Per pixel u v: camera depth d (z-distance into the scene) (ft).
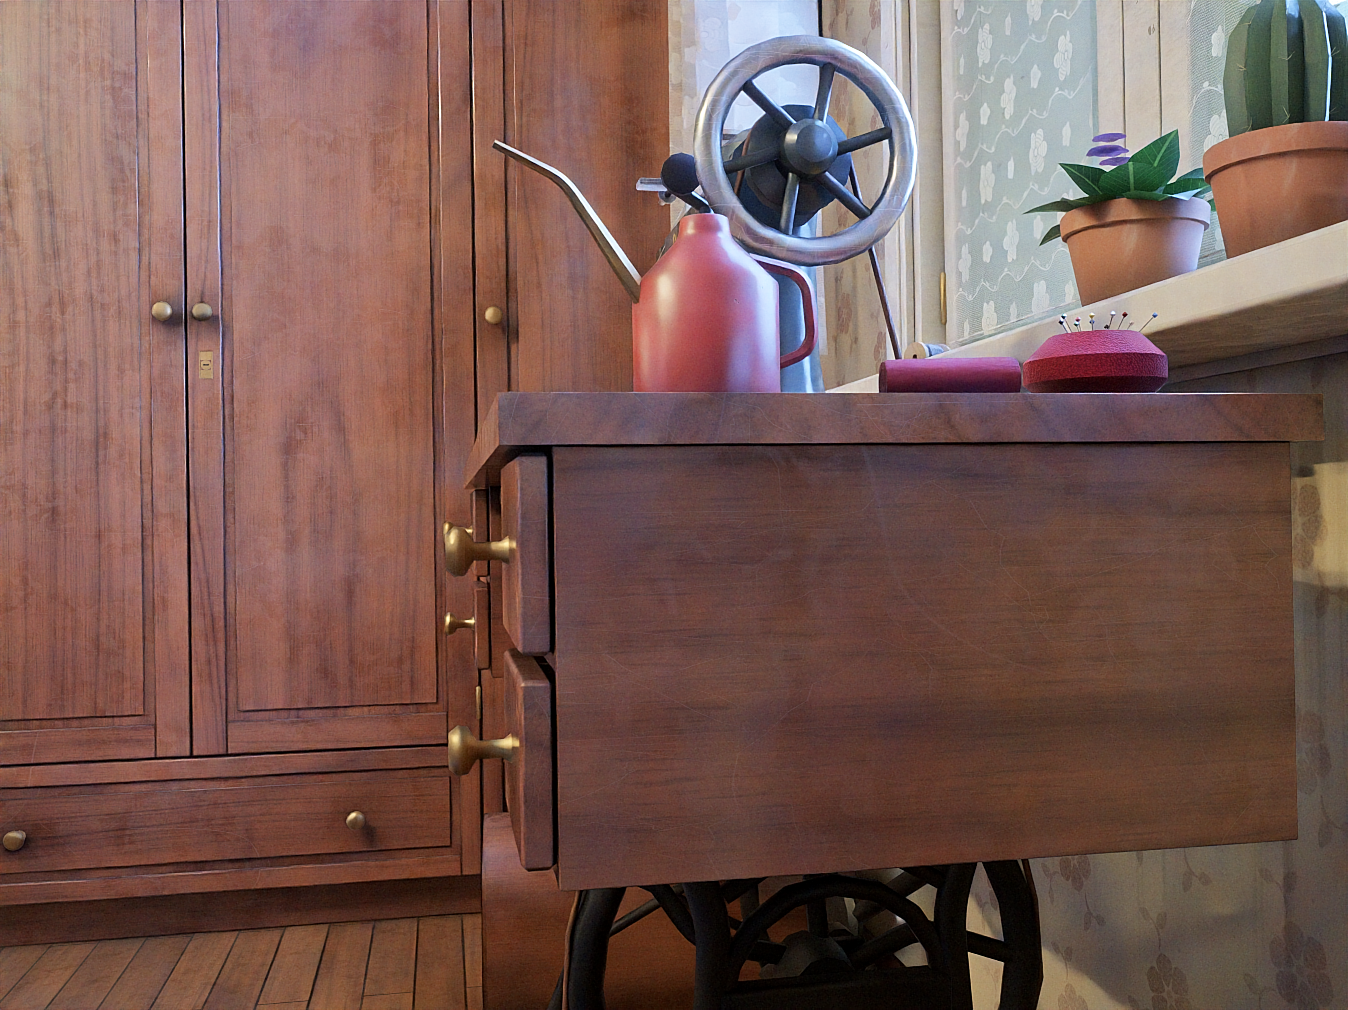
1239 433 2.042
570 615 1.858
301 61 6.890
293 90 6.880
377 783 6.918
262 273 6.840
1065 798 1.998
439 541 7.011
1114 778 2.013
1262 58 2.549
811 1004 2.461
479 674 7.087
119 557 6.691
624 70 7.215
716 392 1.886
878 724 1.943
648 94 7.238
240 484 6.807
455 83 7.033
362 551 6.919
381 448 6.944
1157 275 3.056
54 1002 5.932
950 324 5.057
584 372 7.153
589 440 1.850
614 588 1.871
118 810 6.676
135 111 6.731
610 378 7.180
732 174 2.806
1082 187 3.219
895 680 1.949
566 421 1.844
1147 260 3.051
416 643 6.966
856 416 1.925
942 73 5.100
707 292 1.962
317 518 6.878
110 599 6.680
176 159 6.760
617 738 1.869
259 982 6.146
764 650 1.911
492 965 5.247
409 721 6.950
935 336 5.115
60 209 6.657
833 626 1.931
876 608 1.944
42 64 6.649
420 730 6.960
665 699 1.883
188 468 6.801
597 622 1.866
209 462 6.773
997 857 1.976
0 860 6.567
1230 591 2.054
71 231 6.666
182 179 6.770
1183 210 3.027
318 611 6.873
